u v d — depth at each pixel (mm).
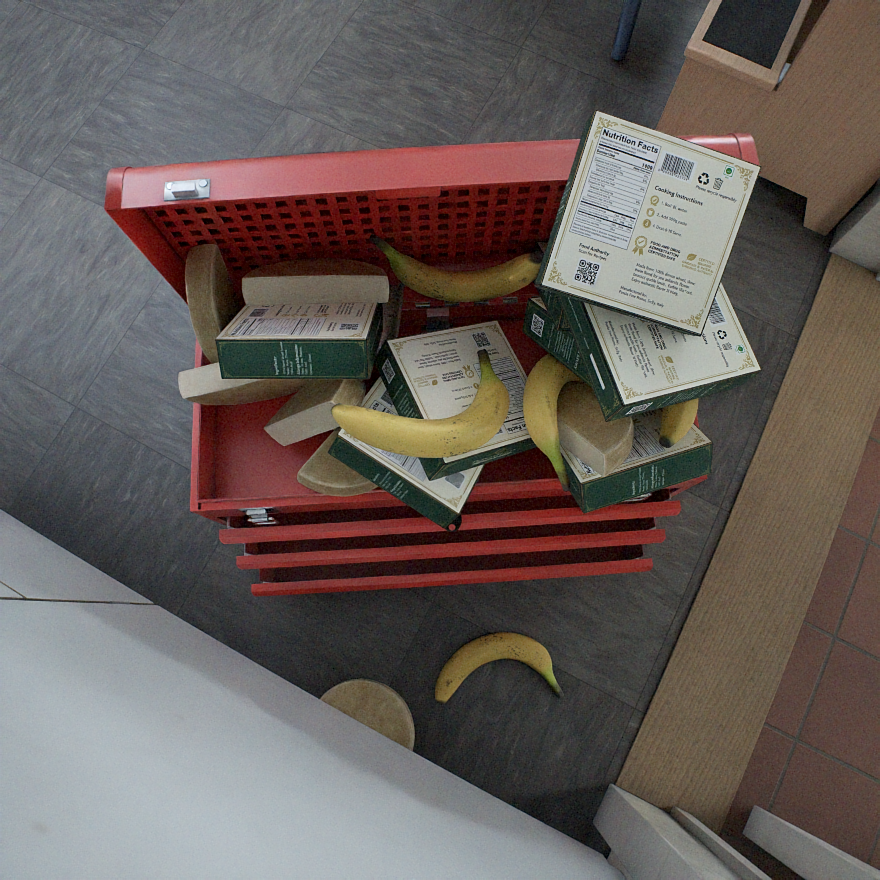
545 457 703
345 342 549
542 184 574
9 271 1030
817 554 908
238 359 558
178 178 507
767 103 879
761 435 954
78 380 982
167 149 1086
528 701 865
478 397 580
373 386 612
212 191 505
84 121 1103
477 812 601
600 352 513
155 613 704
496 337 649
